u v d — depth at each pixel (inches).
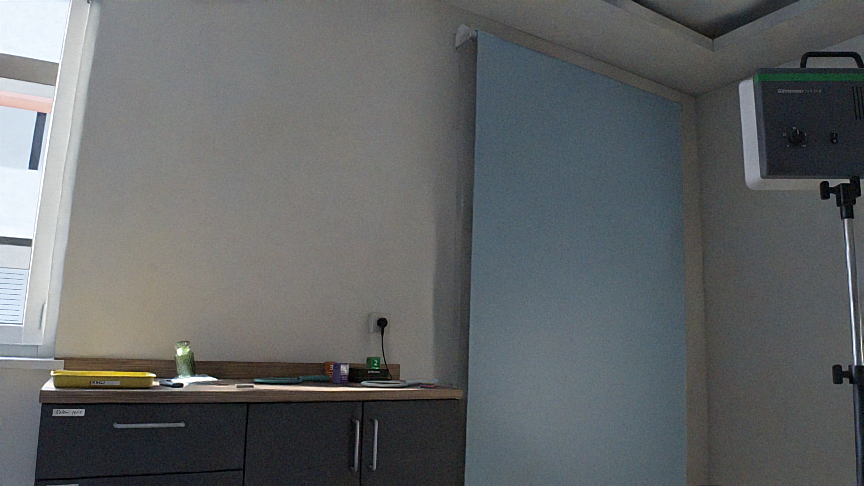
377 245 93.14
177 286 77.44
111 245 73.95
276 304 83.90
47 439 53.08
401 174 96.91
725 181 131.87
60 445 53.55
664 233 122.02
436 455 73.56
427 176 99.41
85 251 72.34
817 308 111.35
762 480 116.76
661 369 117.33
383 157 95.59
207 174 81.16
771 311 119.41
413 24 101.76
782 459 113.78
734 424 123.64
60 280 73.52
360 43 95.97
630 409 111.73
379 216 93.93
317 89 91.12
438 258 98.55
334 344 87.56
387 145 96.23
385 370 82.93
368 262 91.99
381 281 92.73
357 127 93.85
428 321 96.13
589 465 105.06
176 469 58.42
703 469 126.65
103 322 72.43
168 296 76.72
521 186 103.62
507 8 106.79
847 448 103.59
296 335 84.82
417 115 99.88
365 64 95.97
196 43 82.44
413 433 72.33
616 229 114.73
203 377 70.66
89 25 78.65
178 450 58.75
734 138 130.87
